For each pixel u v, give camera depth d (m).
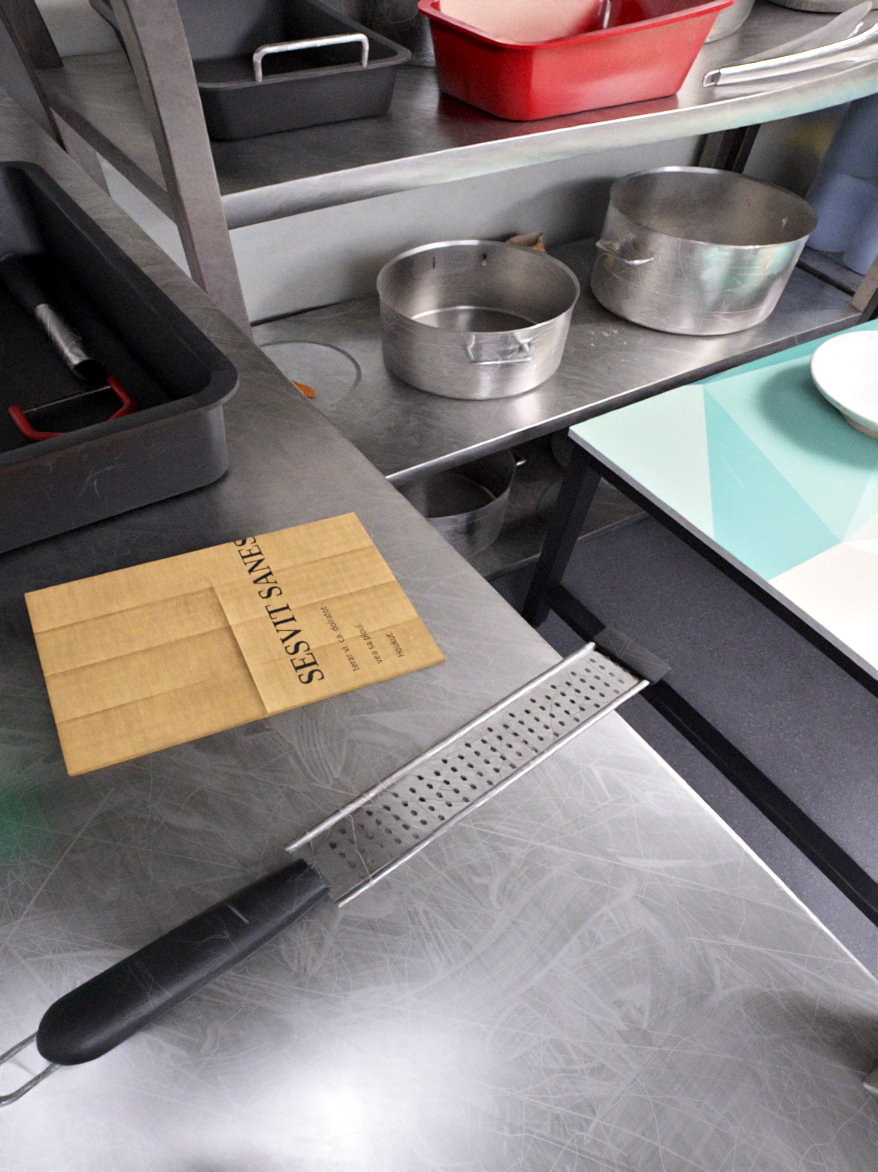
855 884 1.249
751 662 1.769
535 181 1.491
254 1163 0.254
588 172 1.532
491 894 0.313
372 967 0.295
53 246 0.590
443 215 1.460
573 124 0.810
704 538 1.076
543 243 1.646
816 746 1.637
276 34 0.941
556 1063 0.273
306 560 0.418
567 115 0.827
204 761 0.348
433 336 1.193
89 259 0.506
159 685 0.368
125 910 0.307
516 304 1.431
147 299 0.440
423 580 0.415
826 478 1.140
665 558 1.962
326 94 0.764
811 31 1.004
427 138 0.778
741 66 0.886
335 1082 0.269
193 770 0.346
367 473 0.467
